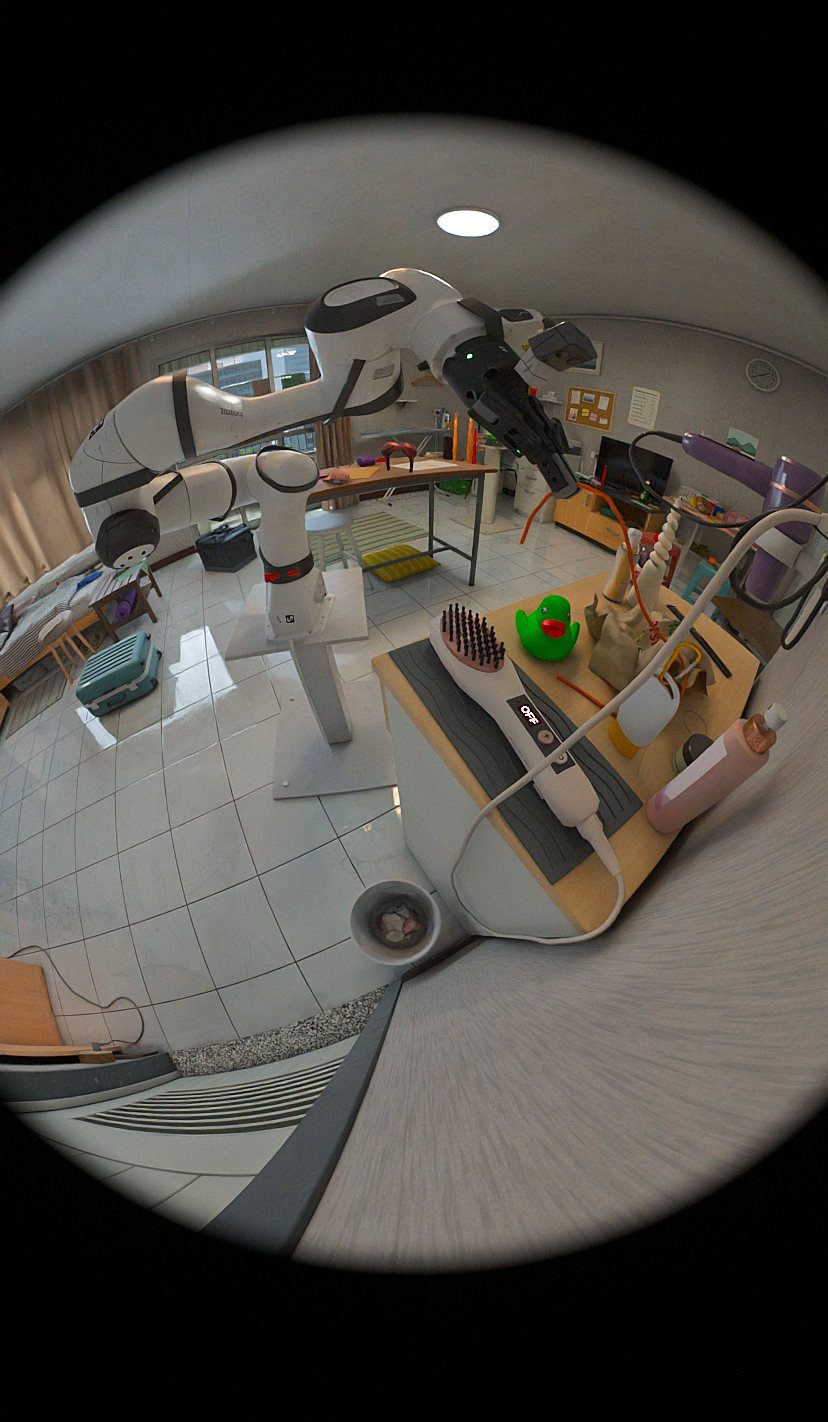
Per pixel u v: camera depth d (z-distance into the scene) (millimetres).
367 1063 168
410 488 3475
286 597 655
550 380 2153
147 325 761
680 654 290
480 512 1570
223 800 1017
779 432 768
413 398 2648
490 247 623
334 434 2438
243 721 1256
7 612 1286
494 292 1292
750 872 99
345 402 275
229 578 2142
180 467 2016
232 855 886
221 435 245
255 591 844
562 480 211
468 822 329
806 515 54
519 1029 136
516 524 2728
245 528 2131
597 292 870
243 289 857
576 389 2006
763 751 131
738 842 137
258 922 750
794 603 1060
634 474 1989
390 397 287
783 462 152
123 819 912
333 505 3001
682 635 122
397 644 1560
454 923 775
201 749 1157
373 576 2022
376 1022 312
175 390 165
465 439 3311
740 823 154
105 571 1803
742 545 85
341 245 597
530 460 221
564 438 226
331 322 159
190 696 1351
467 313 157
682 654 293
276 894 816
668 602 494
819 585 183
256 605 792
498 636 407
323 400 277
